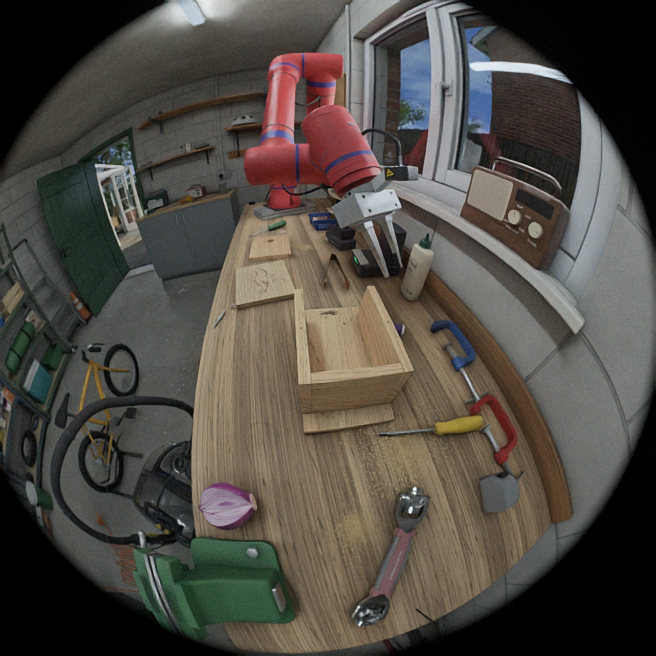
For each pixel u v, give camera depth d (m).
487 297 0.372
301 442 0.290
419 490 0.197
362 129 0.825
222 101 1.224
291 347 0.429
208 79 1.018
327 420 0.303
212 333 0.453
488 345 0.365
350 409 0.316
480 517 0.153
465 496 0.192
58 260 1.234
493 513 0.149
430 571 0.105
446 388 0.347
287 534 0.181
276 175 0.397
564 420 0.153
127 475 0.709
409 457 0.262
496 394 0.320
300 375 0.243
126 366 1.319
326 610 0.073
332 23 0.365
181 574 0.062
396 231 0.530
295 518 0.201
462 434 0.275
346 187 0.314
